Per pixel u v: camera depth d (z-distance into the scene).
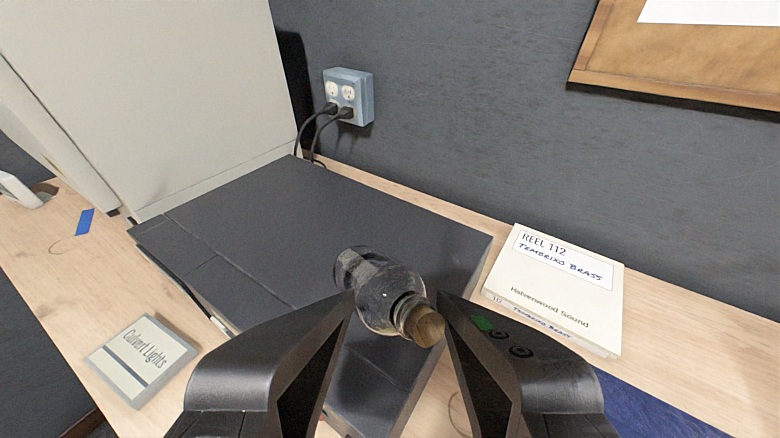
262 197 0.437
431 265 0.340
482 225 0.581
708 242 0.435
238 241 0.362
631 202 0.460
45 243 0.509
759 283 0.429
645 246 0.486
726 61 0.320
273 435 0.065
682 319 0.426
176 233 0.370
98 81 0.339
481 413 0.090
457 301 0.116
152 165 0.416
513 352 0.071
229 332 0.342
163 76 0.389
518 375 0.064
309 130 0.797
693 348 0.392
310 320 0.092
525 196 0.554
